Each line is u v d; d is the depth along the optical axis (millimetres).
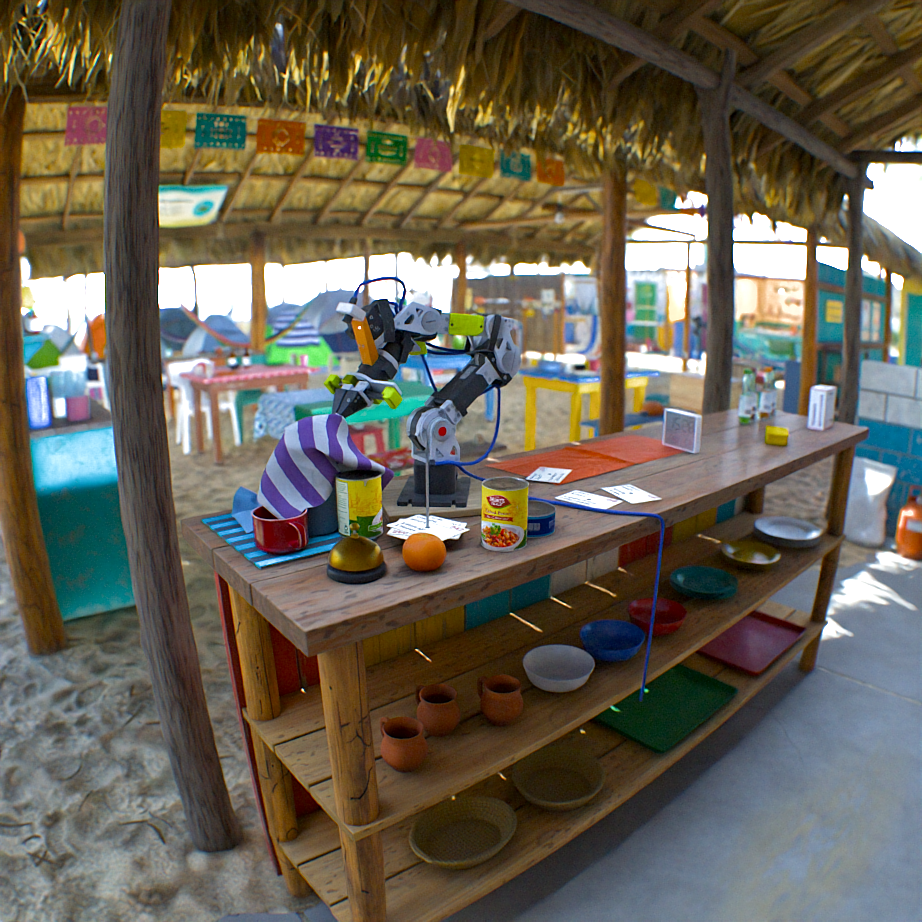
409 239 10109
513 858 1289
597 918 1309
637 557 2059
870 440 3783
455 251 11351
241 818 1637
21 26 1558
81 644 2465
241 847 1519
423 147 3191
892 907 1140
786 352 7036
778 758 1845
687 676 2006
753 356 10736
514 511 1047
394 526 1103
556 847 1331
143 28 1026
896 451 3643
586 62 2222
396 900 1163
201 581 3229
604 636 1546
